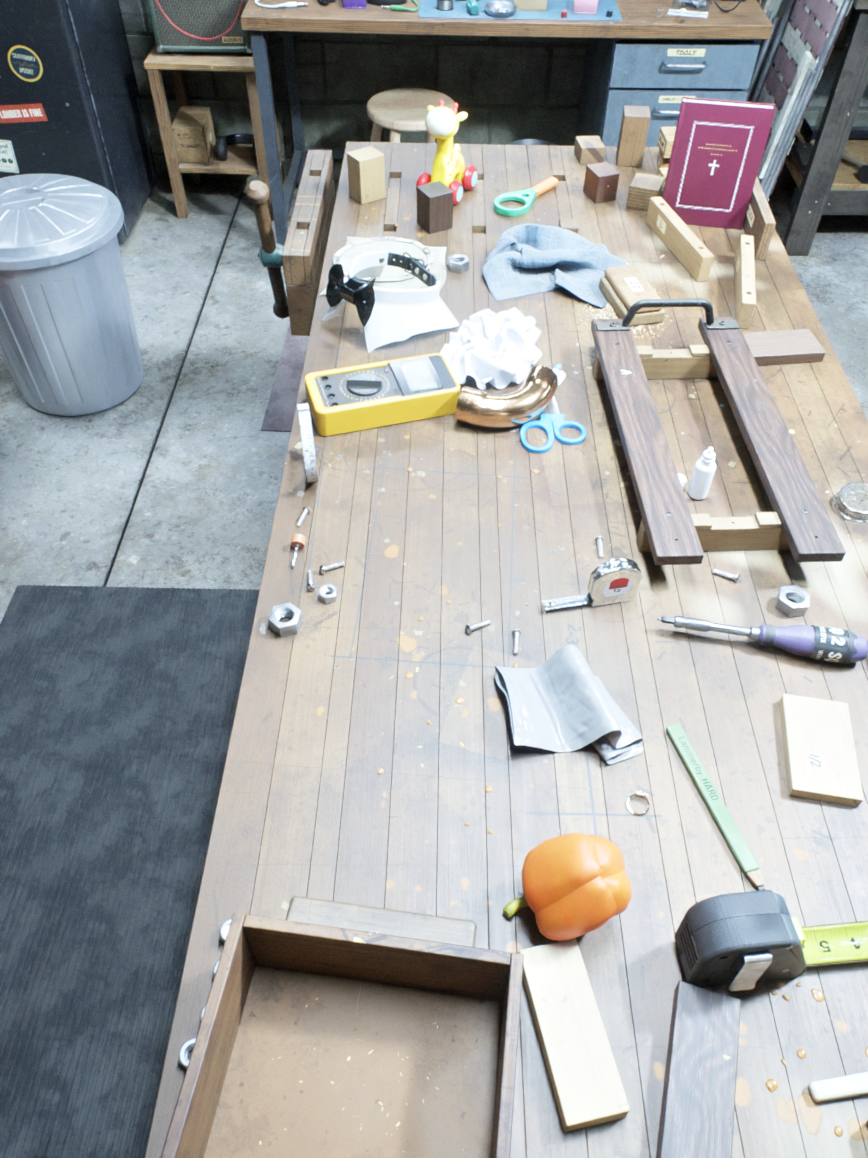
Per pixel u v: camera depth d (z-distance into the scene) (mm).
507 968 645
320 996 696
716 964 673
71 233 2244
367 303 1252
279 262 1679
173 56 3060
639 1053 681
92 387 2540
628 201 1593
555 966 703
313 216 1564
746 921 667
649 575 1008
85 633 2063
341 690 897
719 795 826
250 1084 655
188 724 1904
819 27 2896
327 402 1153
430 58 3296
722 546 1029
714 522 1015
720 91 2775
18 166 2988
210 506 2356
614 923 745
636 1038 688
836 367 1281
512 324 1272
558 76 3334
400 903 754
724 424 1192
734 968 683
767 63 3218
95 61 2914
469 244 1507
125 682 1975
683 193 1525
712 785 824
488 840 792
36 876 1679
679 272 1454
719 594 990
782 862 784
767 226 1440
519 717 850
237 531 2295
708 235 1536
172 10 2972
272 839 790
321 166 1696
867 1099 664
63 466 2452
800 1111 658
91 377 2517
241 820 802
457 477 1115
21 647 2036
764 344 1289
